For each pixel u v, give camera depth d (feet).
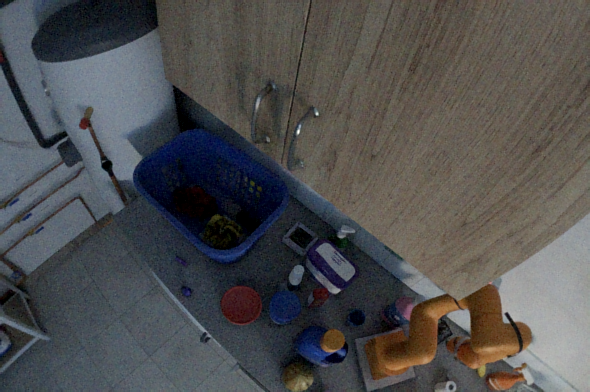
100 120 2.974
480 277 1.383
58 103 2.735
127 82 2.847
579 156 0.754
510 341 1.626
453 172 1.188
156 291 5.739
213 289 3.160
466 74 0.920
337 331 2.314
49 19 2.382
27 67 2.996
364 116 1.347
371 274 3.569
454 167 1.171
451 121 1.067
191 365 4.980
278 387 2.629
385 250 3.441
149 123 3.487
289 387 2.504
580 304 1.906
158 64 3.143
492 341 1.648
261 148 2.076
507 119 0.901
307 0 1.157
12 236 4.153
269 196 3.437
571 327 2.072
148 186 3.211
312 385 2.685
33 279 5.048
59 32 2.175
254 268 3.396
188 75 2.169
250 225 3.558
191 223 3.595
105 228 6.347
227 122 2.179
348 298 3.339
